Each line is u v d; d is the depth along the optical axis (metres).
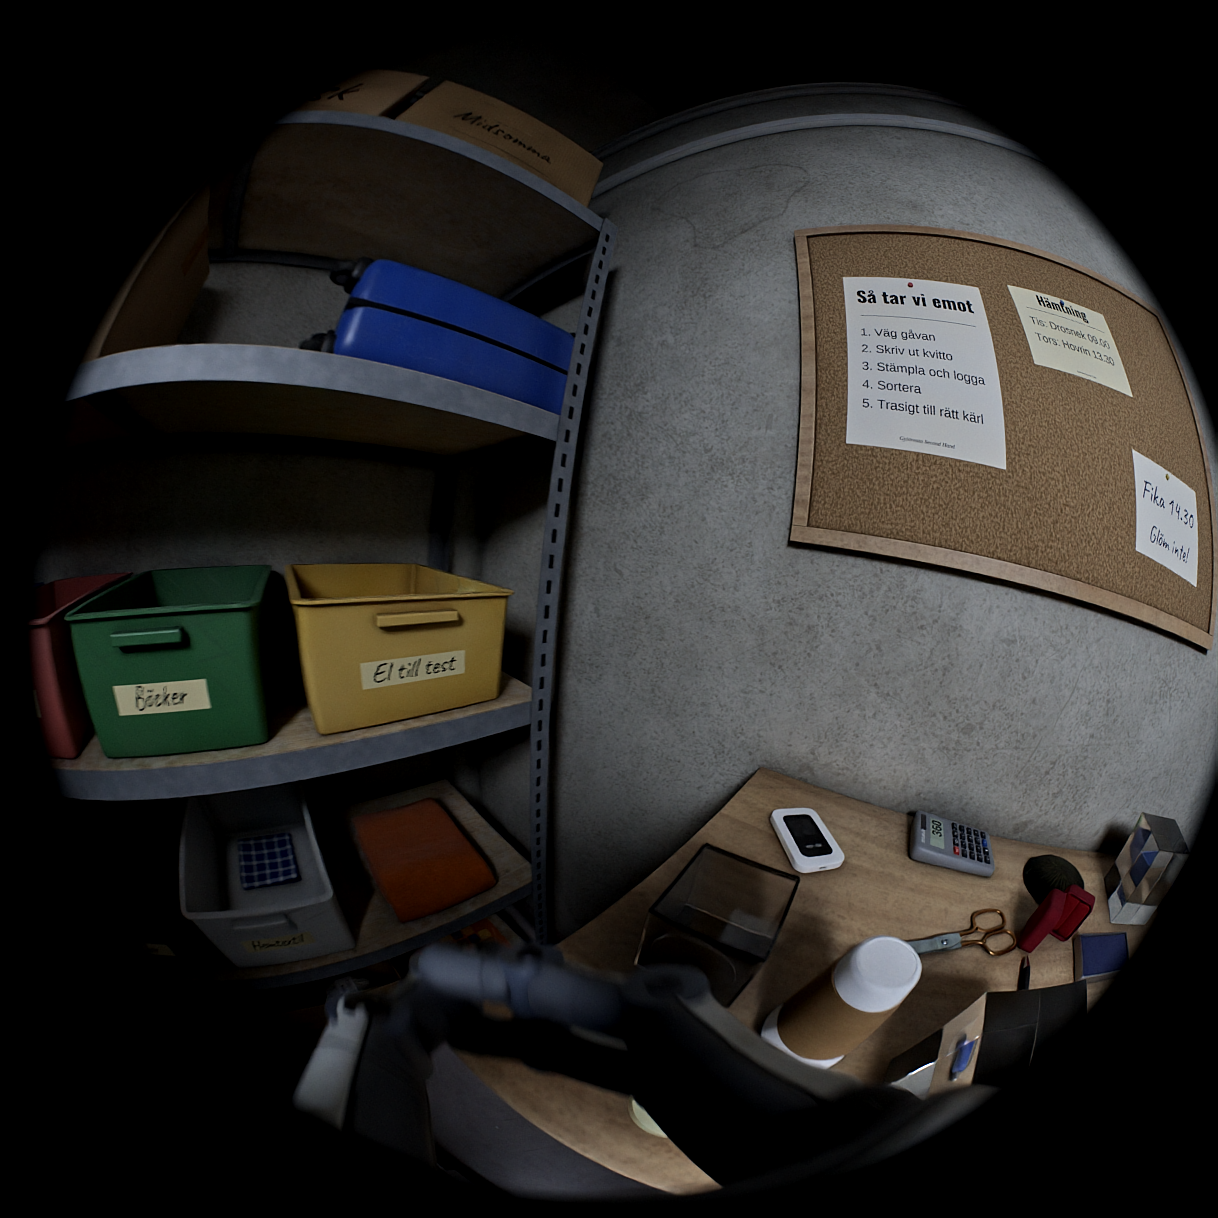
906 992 0.075
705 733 0.556
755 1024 0.131
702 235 0.482
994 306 0.216
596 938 0.209
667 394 0.565
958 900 0.197
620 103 0.580
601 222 0.441
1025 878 0.177
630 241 0.586
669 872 0.289
